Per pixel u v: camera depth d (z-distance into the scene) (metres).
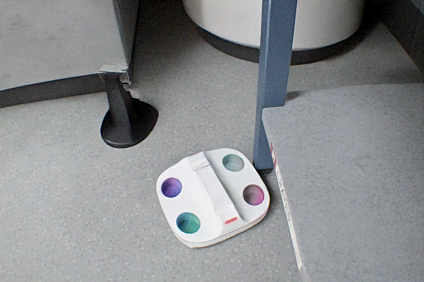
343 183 0.407
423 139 0.444
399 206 0.379
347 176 0.413
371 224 0.368
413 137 0.448
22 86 0.734
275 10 0.379
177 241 0.540
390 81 0.770
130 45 0.706
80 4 0.558
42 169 0.644
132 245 0.538
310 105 0.496
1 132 0.718
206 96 0.754
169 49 0.876
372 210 0.379
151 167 0.637
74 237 0.548
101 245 0.538
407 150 0.433
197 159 0.579
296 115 0.484
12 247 0.532
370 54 0.842
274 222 0.554
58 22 0.577
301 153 0.440
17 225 0.562
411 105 0.490
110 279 0.500
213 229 0.514
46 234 0.551
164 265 0.515
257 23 0.708
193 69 0.817
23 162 0.657
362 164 0.423
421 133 0.452
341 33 0.742
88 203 0.591
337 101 0.499
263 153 0.574
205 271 0.506
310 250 0.355
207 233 0.512
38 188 0.614
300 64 0.814
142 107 0.723
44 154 0.669
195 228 0.543
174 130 0.694
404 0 0.790
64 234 0.552
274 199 0.582
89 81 0.753
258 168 0.604
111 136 0.674
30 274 0.500
